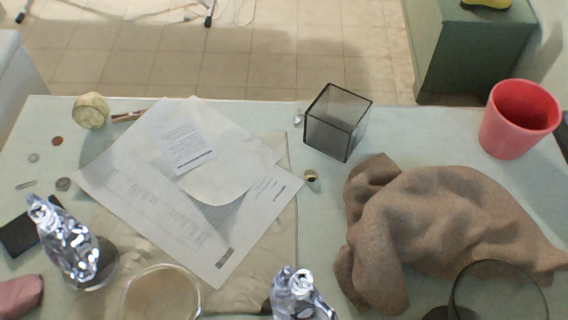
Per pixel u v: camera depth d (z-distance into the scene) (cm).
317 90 207.5
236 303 59.1
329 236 65.0
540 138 66.3
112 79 210.0
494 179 71.1
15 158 72.2
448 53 180.9
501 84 70.3
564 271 62.3
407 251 56.7
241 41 226.6
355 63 218.4
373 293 54.3
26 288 58.9
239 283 60.7
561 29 155.5
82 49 221.9
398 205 58.1
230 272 61.5
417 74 200.9
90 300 59.0
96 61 217.0
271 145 74.3
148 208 67.1
